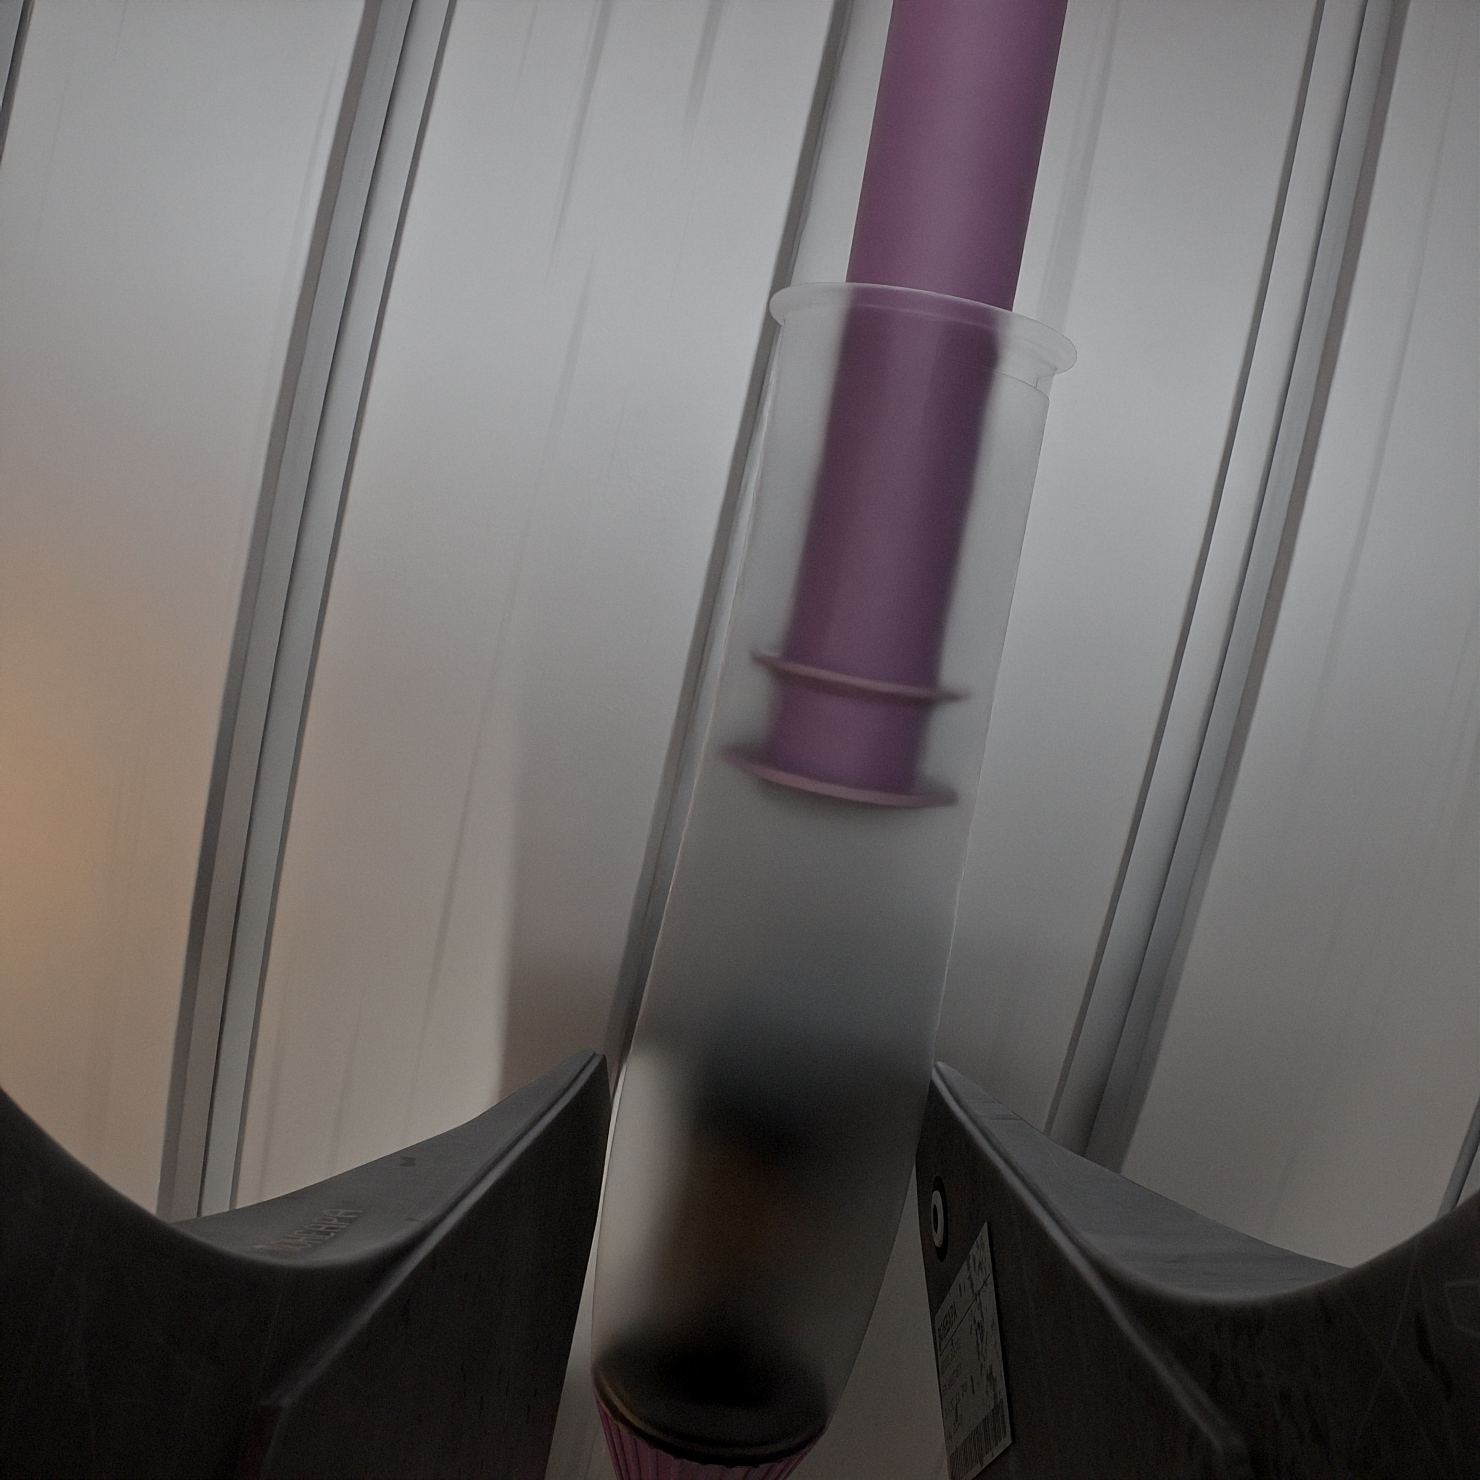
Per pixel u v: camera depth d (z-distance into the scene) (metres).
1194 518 0.138
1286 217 0.144
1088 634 0.141
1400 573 0.137
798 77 0.135
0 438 0.145
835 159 0.147
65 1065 0.155
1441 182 0.132
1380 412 0.135
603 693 0.145
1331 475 0.137
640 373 0.140
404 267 0.140
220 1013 0.163
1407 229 0.132
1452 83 0.130
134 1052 0.154
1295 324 0.146
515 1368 0.098
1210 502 0.138
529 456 0.142
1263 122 0.132
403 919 0.150
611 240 0.138
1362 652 0.139
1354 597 0.138
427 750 0.147
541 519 0.143
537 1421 0.108
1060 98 0.133
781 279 0.139
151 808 0.150
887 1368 0.153
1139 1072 0.148
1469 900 0.141
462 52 0.137
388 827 0.148
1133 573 0.139
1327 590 0.138
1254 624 0.142
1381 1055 0.144
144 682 0.148
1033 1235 0.085
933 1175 0.126
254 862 0.162
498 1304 0.092
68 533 0.146
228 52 0.138
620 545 0.143
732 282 0.138
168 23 0.138
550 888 0.148
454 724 0.146
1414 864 0.141
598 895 0.148
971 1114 0.113
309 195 0.140
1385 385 0.135
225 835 0.154
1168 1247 0.075
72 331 0.143
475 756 0.147
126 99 0.139
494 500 0.143
